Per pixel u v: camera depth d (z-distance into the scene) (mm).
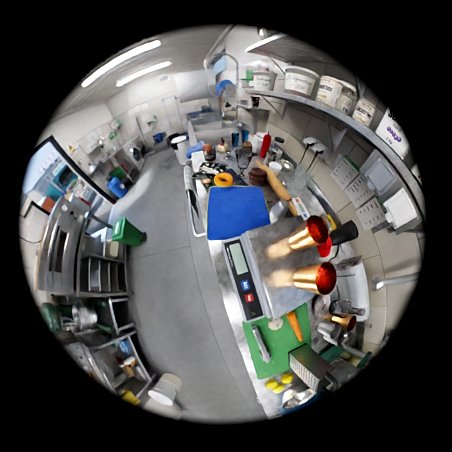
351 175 243
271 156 534
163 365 545
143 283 1127
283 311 219
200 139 1093
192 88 856
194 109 2021
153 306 997
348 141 182
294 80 106
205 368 588
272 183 499
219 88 659
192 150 759
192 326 905
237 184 549
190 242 1361
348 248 321
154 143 2488
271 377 131
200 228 1437
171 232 1432
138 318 889
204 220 471
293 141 511
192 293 1093
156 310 975
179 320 935
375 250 168
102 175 1345
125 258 1167
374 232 176
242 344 246
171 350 710
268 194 517
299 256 284
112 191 1592
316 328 224
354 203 269
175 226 1467
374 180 80
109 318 545
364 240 233
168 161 2237
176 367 559
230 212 477
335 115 91
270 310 229
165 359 614
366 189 187
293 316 245
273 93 212
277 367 155
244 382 420
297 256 285
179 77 599
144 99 1189
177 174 1957
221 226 453
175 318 945
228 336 840
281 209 413
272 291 250
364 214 223
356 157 183
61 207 289
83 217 579
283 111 421
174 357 653
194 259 1268
